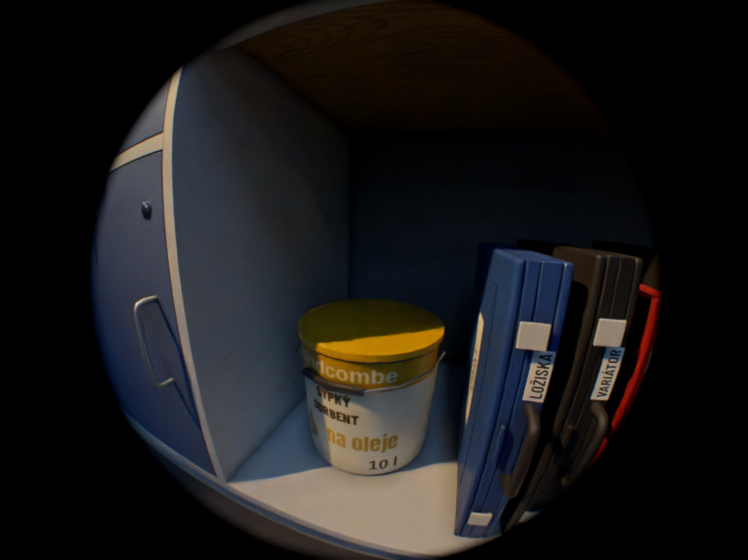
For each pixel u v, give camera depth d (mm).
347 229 843
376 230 836
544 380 239
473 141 700
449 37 321
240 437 429
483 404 302
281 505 363
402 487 411
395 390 389
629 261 201
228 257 387
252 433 461
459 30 301
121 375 441
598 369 226
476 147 701
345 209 813
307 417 581
